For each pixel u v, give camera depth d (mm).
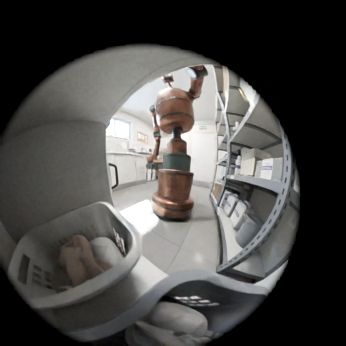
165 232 508
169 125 397
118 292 111
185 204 543
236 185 383
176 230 514
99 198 262
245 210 183
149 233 509
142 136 1995
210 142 1236
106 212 237
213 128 892
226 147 529
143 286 142
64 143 94
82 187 198
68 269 60
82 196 206
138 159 1657
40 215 81
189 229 502
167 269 253
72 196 176
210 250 281
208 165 1635
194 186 2065
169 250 363
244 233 131
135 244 99
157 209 672
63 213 157
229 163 372
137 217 697
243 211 199
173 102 199
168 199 609
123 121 1387
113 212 182
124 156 1357
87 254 108
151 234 499
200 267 211
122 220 153
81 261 93
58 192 132
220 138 913
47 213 105
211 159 1476
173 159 495
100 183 247
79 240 143
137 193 1363
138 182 2004
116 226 188
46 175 85
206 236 395
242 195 390
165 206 590
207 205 849
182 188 533
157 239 453
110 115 122
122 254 268
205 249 303
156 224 598
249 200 248
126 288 130
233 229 267
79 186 188
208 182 1835
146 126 1920
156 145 676
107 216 242
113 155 1176
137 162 1669
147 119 1628
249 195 251
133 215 727
